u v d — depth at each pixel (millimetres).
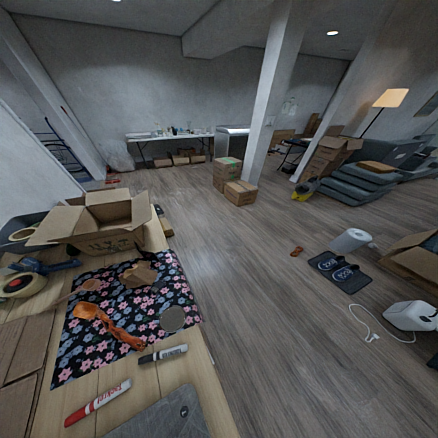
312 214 2049
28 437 310
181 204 2211
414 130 3008
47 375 381
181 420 317
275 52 1245
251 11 1322
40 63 2160
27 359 397
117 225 825
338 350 930
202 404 348
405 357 908
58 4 1665
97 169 2670
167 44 2470
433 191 2622
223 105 3466
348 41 2572
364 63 1584
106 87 2586
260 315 1077
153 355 401
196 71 2852
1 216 767
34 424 324
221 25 1663
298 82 3686
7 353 405
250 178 2256
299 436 690
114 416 333
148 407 330
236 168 2181
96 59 2325
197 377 381
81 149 2347
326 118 2041
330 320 1057
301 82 3712
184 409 326
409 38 1556
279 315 1079
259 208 2150
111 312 495
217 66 2907
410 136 3134
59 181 1395
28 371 379
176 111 3222
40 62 2166
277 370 858
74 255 657
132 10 1759
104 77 2493
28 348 414
